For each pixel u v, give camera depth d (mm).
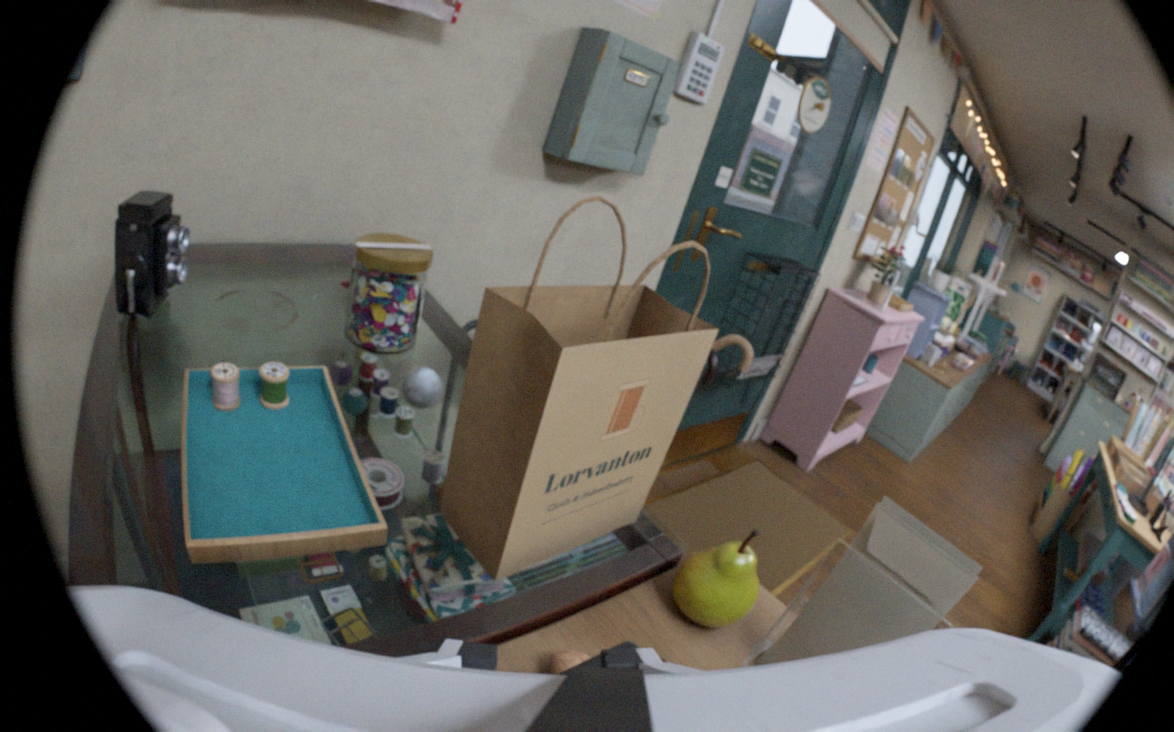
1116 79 1453
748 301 1927
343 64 808
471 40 947
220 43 626
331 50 778
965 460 3426
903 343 2808
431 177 1051
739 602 416
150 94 574
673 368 428
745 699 77
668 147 1435
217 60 639
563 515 423
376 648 308
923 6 1982
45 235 507
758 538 2025
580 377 350
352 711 59
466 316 1282
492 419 386
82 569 211
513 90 1068
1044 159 3539
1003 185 4765
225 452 389
